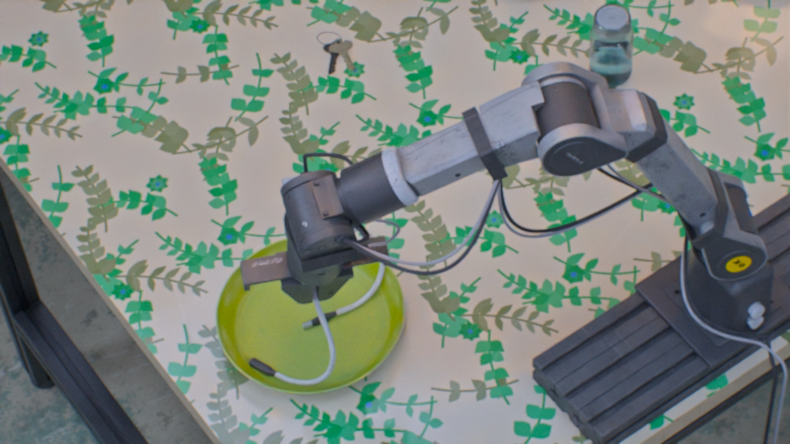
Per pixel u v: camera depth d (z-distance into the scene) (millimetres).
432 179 2049
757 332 2312
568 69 2047
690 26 2624
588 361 2310
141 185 2528
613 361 2308
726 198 2214
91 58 2644
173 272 2453
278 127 2567
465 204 2487
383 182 2047
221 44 2647
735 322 2284
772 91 2559
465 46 2624
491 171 2035
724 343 2302
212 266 2455
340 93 2592
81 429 3374
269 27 2658
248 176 2527
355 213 2061
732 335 2303
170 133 2570
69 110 2599
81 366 3174
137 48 2650
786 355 2376
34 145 2570
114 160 2551
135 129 2576
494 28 2638
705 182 2152
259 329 2396
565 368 2305
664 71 2585
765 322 2318
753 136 2522
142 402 3396
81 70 2634
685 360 2311
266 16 2669
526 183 2500
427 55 2619
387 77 2603
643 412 2276
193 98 2599
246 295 2422
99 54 2648
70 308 3507
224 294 2400
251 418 2337
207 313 2419
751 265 2223
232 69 2623
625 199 2225
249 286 2207
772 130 2526
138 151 2557
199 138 2563
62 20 2683
